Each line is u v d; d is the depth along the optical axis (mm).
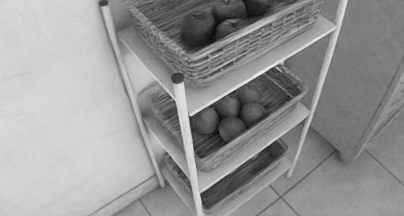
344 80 990
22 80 597
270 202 1151
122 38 652
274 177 1085
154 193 1198
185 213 1143
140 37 627
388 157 1229
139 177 1106
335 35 671
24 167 740
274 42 580
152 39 555
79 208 1001
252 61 587
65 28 592
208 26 578
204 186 758
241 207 1146
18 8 501
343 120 1086
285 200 1153
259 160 1123
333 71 1014
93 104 767
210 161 719
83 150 845
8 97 597
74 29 607
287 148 1041
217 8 606
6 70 559
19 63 570
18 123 653
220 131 803
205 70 504
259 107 820
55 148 773
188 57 458
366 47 847
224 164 793
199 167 744
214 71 533
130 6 551
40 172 788
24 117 655
